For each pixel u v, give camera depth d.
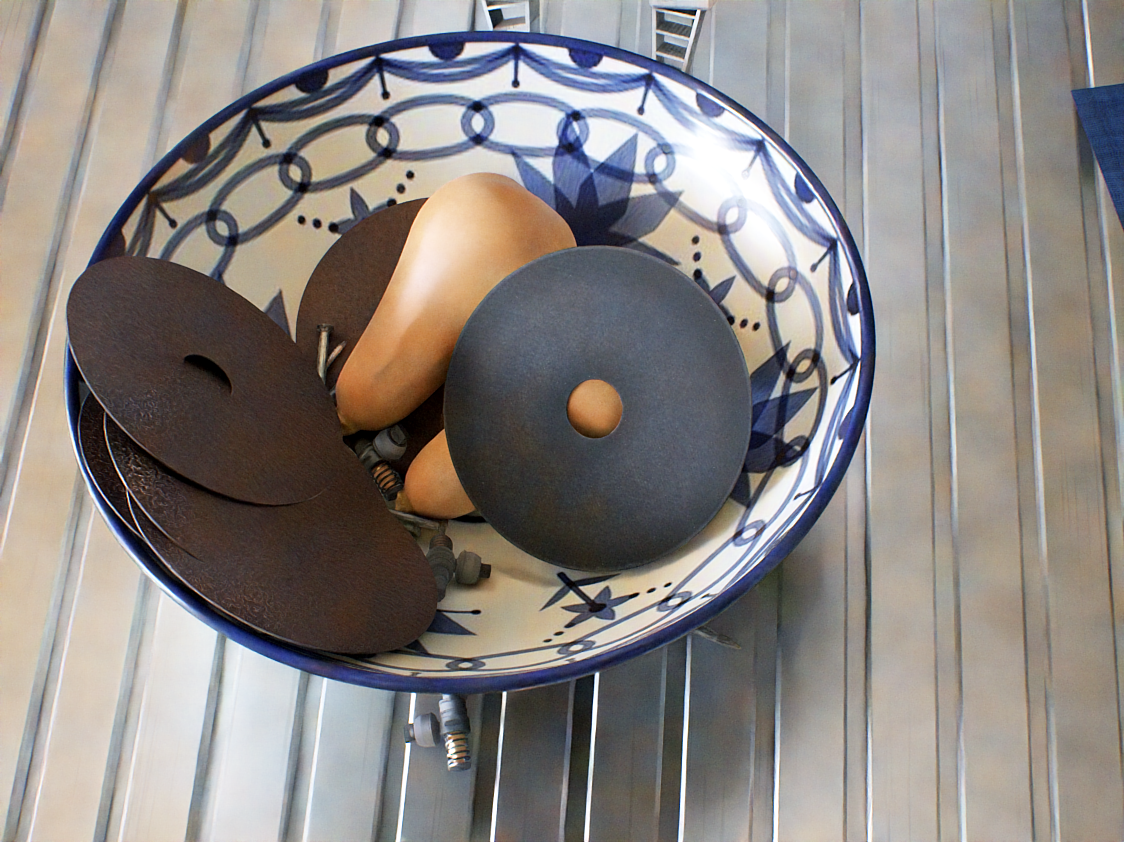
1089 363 1.013
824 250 0.930
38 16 1.158
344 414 0.949
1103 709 0.921
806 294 0.935
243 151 0.976
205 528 0.851
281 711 0.934
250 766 0.921
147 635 0.969
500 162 1.003
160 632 0.956
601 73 0.984
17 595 0.968
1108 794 0.901
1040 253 1.047
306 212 0.992
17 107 1.130
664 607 0.867
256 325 0.955
